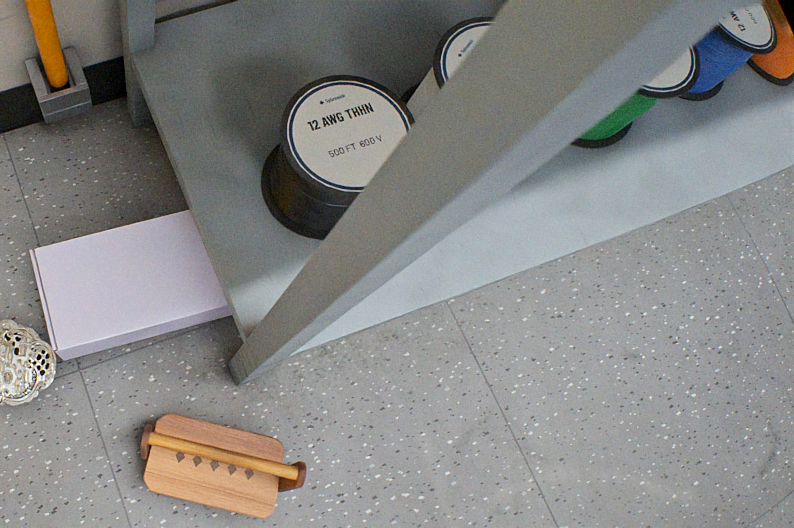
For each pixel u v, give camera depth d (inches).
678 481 35.18
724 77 31.95
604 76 6.56
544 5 6.77
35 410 35.79
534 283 38.50
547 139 8.22
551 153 9.05
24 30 33.04
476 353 37.17
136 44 33.00
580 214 31.30
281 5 34.65
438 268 30.33
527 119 7.63
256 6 34.60
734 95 33.72
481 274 30.28
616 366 37.08
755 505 34.76
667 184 31.91
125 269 34.68
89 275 34.55
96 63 37.83
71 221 39.17
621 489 35.03
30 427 35.51
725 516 34.60
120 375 36.44
